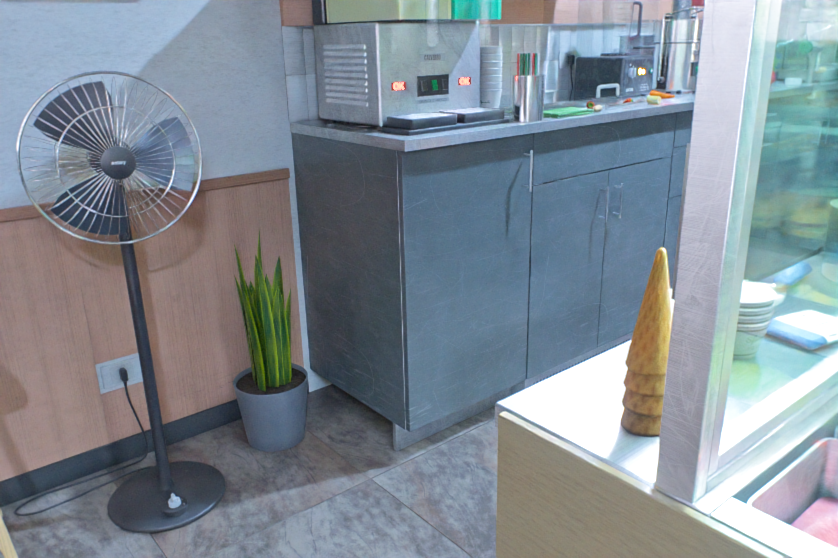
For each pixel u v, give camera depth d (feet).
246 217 7.541
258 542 6.100
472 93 7.275
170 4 6.549
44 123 5.293
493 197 7.069
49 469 6.836
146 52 6.517
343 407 8.303
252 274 7.753
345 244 7.265
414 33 6.630
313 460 7.271
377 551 5.961
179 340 7.392
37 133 6.108
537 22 9.549
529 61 7.121
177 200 7.017
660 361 2.067
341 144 6.904
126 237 5.851
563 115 7.482
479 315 7.363
